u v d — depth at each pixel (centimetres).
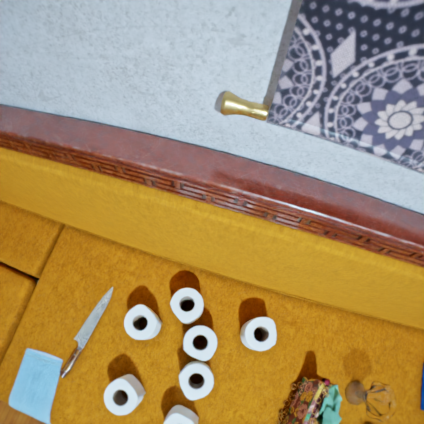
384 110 30.9
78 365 85.1
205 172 49.7
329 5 22.9
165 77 41.0
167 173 50.2
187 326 92.6
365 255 53.9
